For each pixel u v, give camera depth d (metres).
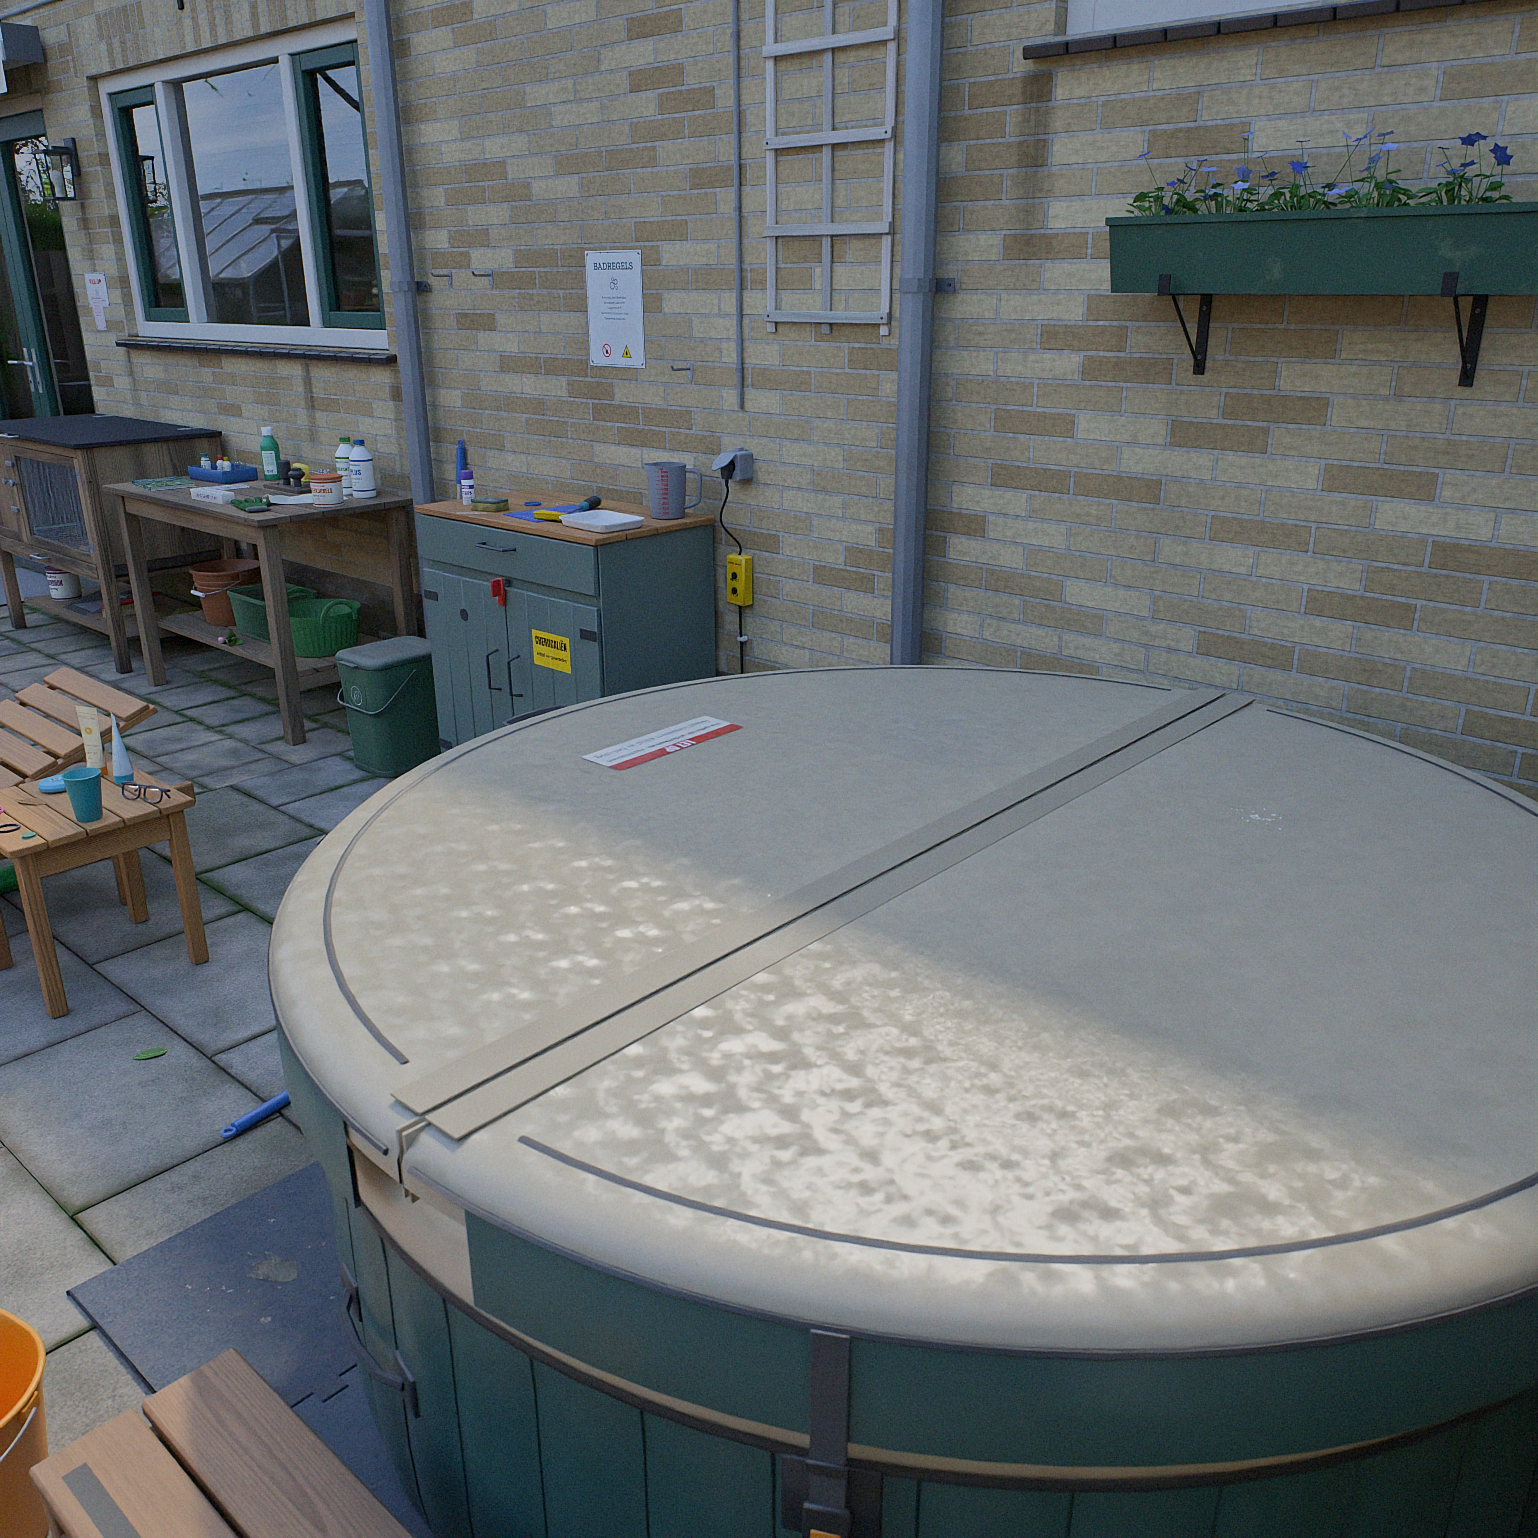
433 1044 1.406
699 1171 1.203
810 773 2.158
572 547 3.485
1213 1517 1.155
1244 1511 1.152
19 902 3.466
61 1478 1.366
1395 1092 1.311
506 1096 1.308
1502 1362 1.116
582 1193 1.178
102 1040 2.833
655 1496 1.250
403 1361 1.478
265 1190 2.344
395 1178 1.288
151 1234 2.255
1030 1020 1.438
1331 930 1.631
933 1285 1.071
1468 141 2.201
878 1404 1.076
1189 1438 1.065
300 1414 1.881
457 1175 1.224
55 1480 1.364
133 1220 2.288
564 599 3.598
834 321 3.273
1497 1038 1.402
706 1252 1.112
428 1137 1.265
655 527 3.568
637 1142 1.244
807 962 1.562
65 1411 1.903
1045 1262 1.089
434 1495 1.507
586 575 3.476
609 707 2.508
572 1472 1.292
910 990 1.499
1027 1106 1.291
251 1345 2.003
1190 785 2.097
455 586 3.897
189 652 5.794
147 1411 1.451
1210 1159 1.214
